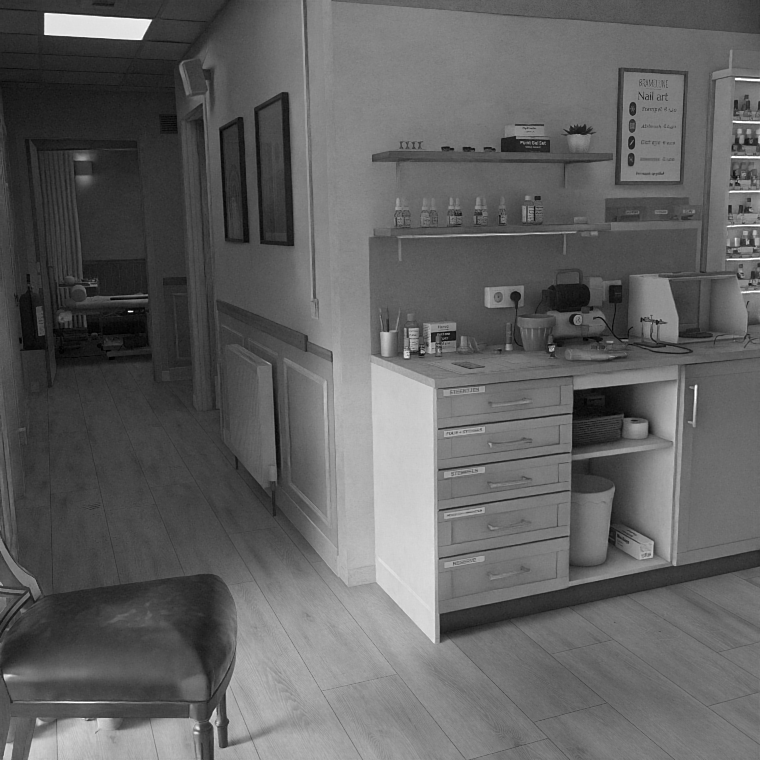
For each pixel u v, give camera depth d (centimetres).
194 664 175.8
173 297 757.6
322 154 312.2
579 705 245.2
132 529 394.4
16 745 213.4
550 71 323.6
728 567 332.8
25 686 175.8
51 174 971.5
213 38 476.1
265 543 373.9
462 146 315.5
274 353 403.5
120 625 186.5
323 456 342.7
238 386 444.5
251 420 420.7
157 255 748.3
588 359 291.7
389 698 250.7
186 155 606.2
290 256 364.9
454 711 243.4
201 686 174.2
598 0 325.6
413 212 312.7
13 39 511.8
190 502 431.1
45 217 976.5
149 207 738.1
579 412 323.2
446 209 317.3
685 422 305.0
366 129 301.1
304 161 334.0
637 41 335.3
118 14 457.0
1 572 200.6
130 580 337.8
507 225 322.9
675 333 323.4
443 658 273.0
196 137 606.7
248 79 408.0
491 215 324.5
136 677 175.0
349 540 325.3
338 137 297.9
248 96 411.0
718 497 317.0
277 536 382.0
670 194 353.0
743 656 270.5
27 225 705.3
